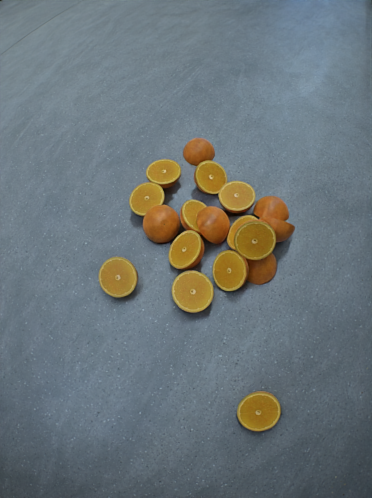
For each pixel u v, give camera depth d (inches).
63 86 35.80
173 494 18.78
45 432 20.56
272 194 28.54
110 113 33.16
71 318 24.30
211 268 25.82
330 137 31.57
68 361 22.92
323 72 36.70
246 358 22.92
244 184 27.14
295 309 24.31
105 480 19.17
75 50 39.49
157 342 23.54
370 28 44.83
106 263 24.18
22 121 33.53
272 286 25.12
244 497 18.51
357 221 27.38
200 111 32.94
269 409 19.76
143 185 27.33
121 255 26.38
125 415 21.33
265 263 24.40
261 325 23.90
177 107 33.25
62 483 18.88
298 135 31.56
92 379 22.40
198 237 24.49
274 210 25.26
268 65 36.81
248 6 45.01
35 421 20.88
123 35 40.58
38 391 21.88
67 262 26.20
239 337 23.58
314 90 34.88
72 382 22.27
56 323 24.12
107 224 27.56
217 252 26.36
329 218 27.51
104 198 28.63
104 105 33.78
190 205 26.23
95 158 30.56
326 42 40.49
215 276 25.03
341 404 21.06
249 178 29.26
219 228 24.90
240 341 23.45
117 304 24.75
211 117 32.54
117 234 27.16
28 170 30.34
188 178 29.32
